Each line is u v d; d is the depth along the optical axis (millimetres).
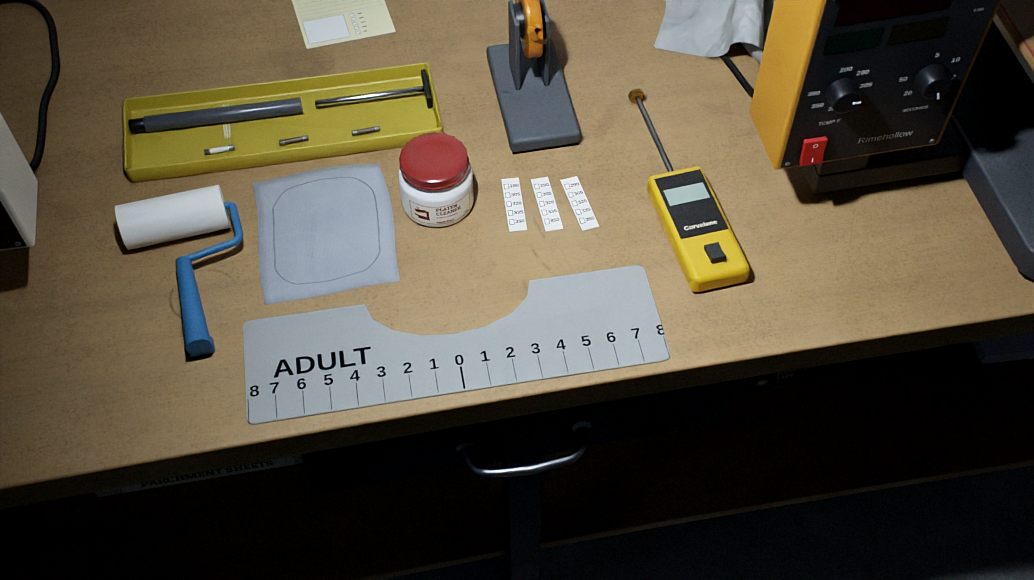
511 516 1413
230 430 1110
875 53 1077
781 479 1677
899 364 1791
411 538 1624
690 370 1155
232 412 1121
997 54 1333
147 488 1668
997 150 1249
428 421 1135
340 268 1222
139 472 1105
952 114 1281
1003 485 1896
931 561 1820
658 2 1466
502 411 1148
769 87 1162
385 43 1423
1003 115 1279
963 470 1688
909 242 1242
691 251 1203
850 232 1250
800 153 1170
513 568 1540
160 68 1394
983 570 1813
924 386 1769
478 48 1418
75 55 1405
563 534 1627
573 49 1417
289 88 1363
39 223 1257
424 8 1460
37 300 1199
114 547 1621
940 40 1081
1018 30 1136
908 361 1794
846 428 1726
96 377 1145
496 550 1613
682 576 1802
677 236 1216
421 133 1309
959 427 1728
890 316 1186
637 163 1309
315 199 1277
